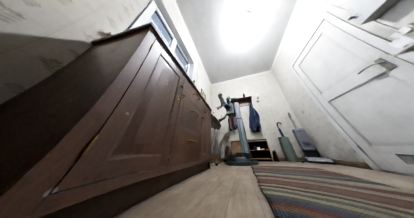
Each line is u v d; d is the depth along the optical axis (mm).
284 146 2014
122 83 351
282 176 648
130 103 365
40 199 216
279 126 2399
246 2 1859
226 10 1926
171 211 299
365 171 1127
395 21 1034
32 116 320
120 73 352
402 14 1008
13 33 463
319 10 1593
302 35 1901
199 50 2568
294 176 658
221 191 418
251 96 2825
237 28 2182
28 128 289
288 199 328
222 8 1901
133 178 343
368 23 1161
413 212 362
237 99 2945
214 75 3376
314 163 1635
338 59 1414
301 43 1938
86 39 619
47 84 435
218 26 2131
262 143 2296
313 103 1852
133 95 380
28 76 460
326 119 1675
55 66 511
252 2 1866
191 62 2297
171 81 629
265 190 389
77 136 251
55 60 515
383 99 1134
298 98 2207
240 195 375
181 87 729
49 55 507
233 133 2615
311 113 1935
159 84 521
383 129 1176
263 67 3171
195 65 2376
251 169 961
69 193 239
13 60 448
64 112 295
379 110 1169
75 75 430
